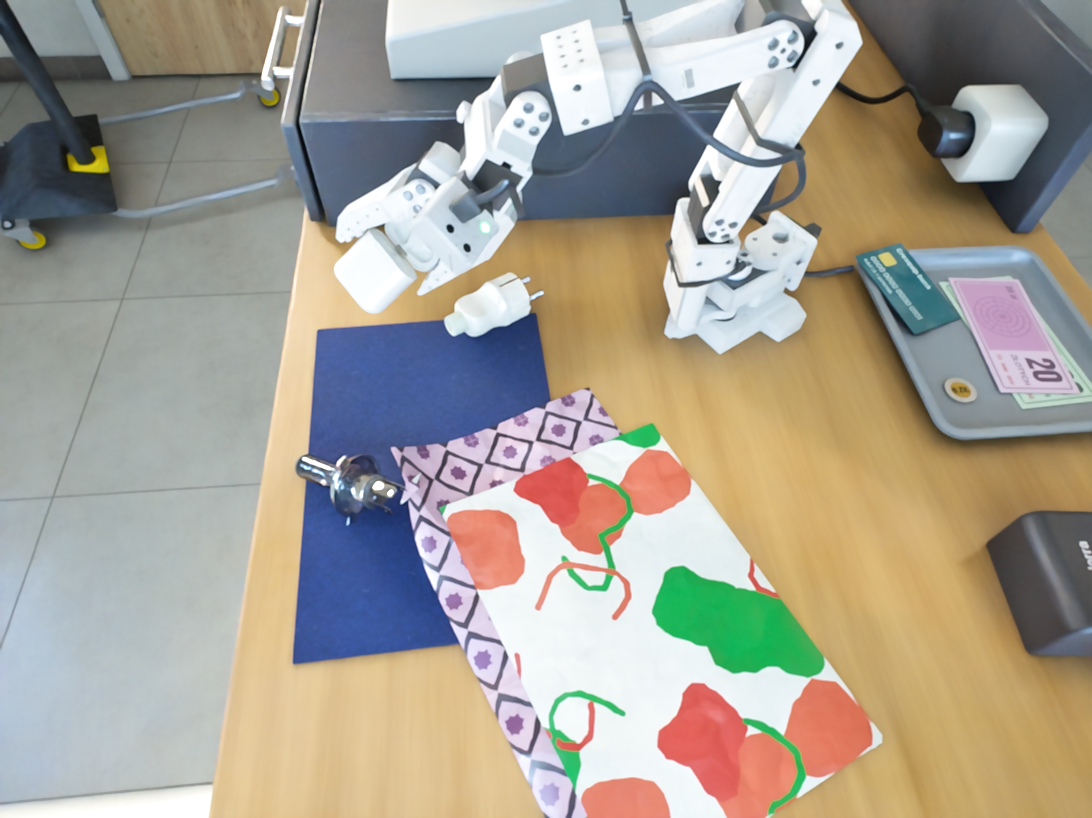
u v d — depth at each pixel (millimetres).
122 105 2369
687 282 497
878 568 460
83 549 1455
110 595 1401
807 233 528
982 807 382
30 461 1570
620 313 585
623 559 455
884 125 758
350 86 578
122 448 1597
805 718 404
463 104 417
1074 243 2119
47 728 1258
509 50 573
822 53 366
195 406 1670
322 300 582
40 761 1227
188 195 2112
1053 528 427
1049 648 417
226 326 1818
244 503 1528
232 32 2376
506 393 530
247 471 1573
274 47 683
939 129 633
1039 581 422
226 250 1981
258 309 1856
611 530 467
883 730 403
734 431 520
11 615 1371
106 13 2291
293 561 450
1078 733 405
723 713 403
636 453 503
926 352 566
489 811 373
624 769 384
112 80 2453
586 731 395
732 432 519
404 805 373
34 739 1247
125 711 1278
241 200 2107
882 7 844
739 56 362
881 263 602
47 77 1825
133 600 1396
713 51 360
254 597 436
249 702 400
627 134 585
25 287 1874
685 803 377
